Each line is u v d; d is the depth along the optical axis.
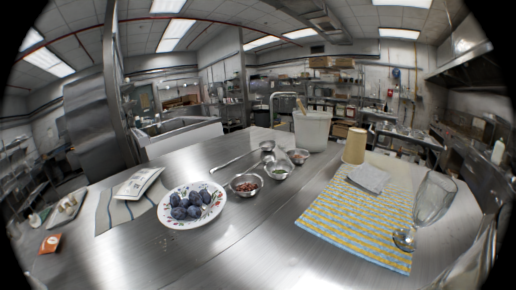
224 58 3.737
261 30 3.591
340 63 2.279
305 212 0.371
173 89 4.707
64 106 0.729
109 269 0.182
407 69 2.633
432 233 0.187
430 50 1.699
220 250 0.287
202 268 0.243
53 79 1.264
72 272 0.114
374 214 0.315
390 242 0.225
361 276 0.185
